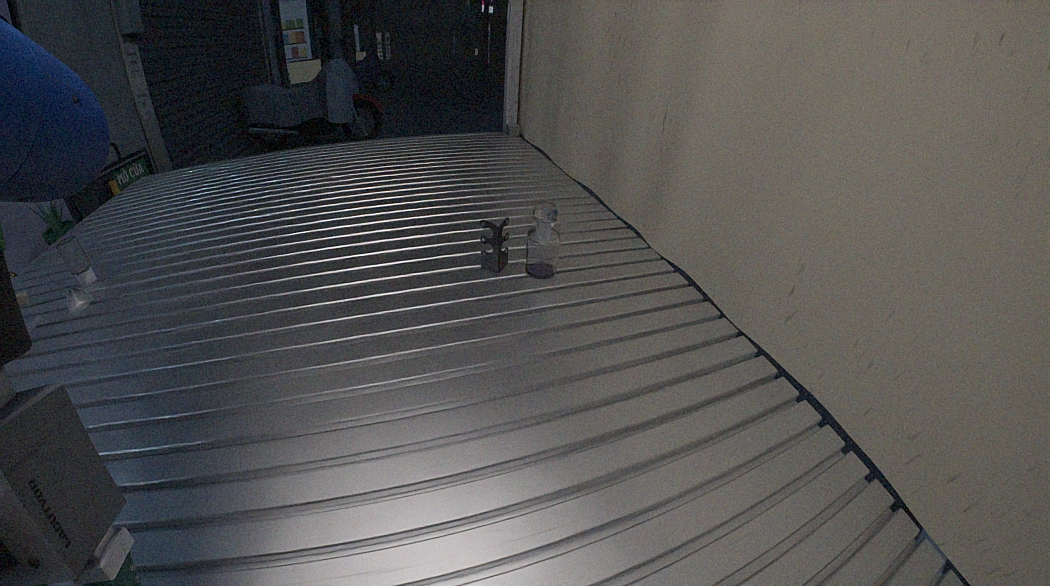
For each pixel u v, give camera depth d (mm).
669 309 475
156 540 183
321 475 258
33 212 983
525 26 1006
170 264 469
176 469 232
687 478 286
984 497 183
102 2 1212
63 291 382
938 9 170
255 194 702
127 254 482
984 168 178
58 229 1025
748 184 408
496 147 1047
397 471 272
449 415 321
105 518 111
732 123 412
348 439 289
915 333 252
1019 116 145
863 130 262
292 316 403
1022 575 142
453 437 307
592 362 389
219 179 785
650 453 305
